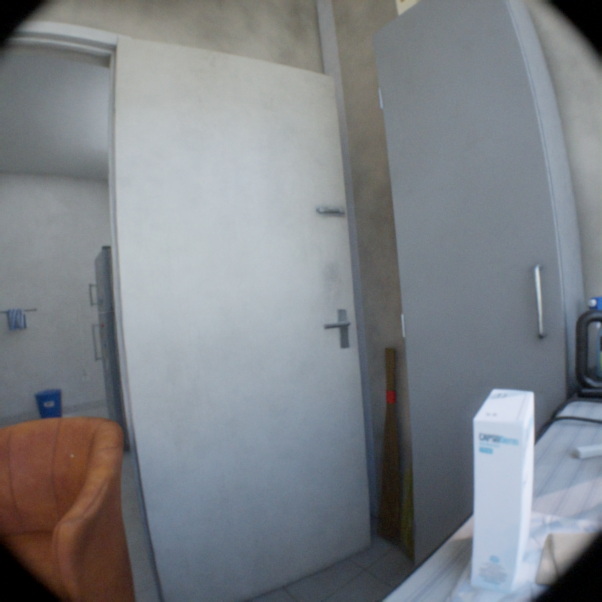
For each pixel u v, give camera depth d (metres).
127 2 1.081
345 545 1.300
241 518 1.125
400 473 1.451
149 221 1.047
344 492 1.308
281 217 1.244
